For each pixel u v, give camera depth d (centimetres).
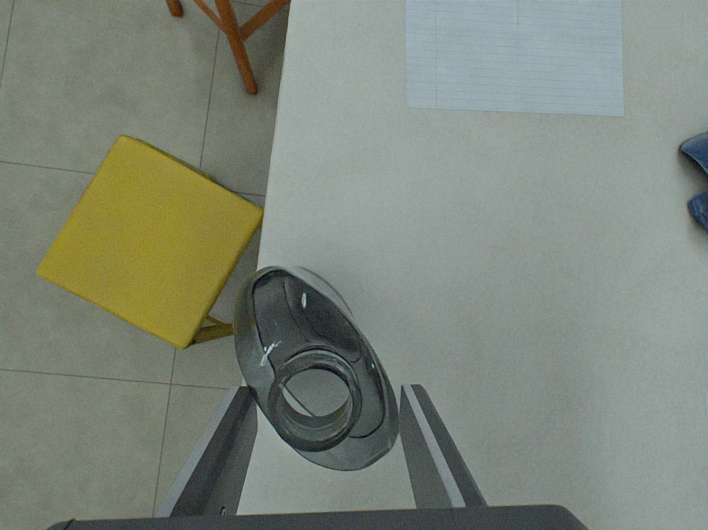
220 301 98.8
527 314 29.3
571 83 30.3
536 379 29.2
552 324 29.4
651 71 31.0
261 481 27.0
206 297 55.1
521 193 29.6
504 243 29.3
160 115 99.2
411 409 10.8
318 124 28.3
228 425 9.6
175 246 55.0
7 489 92.6
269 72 102.2
